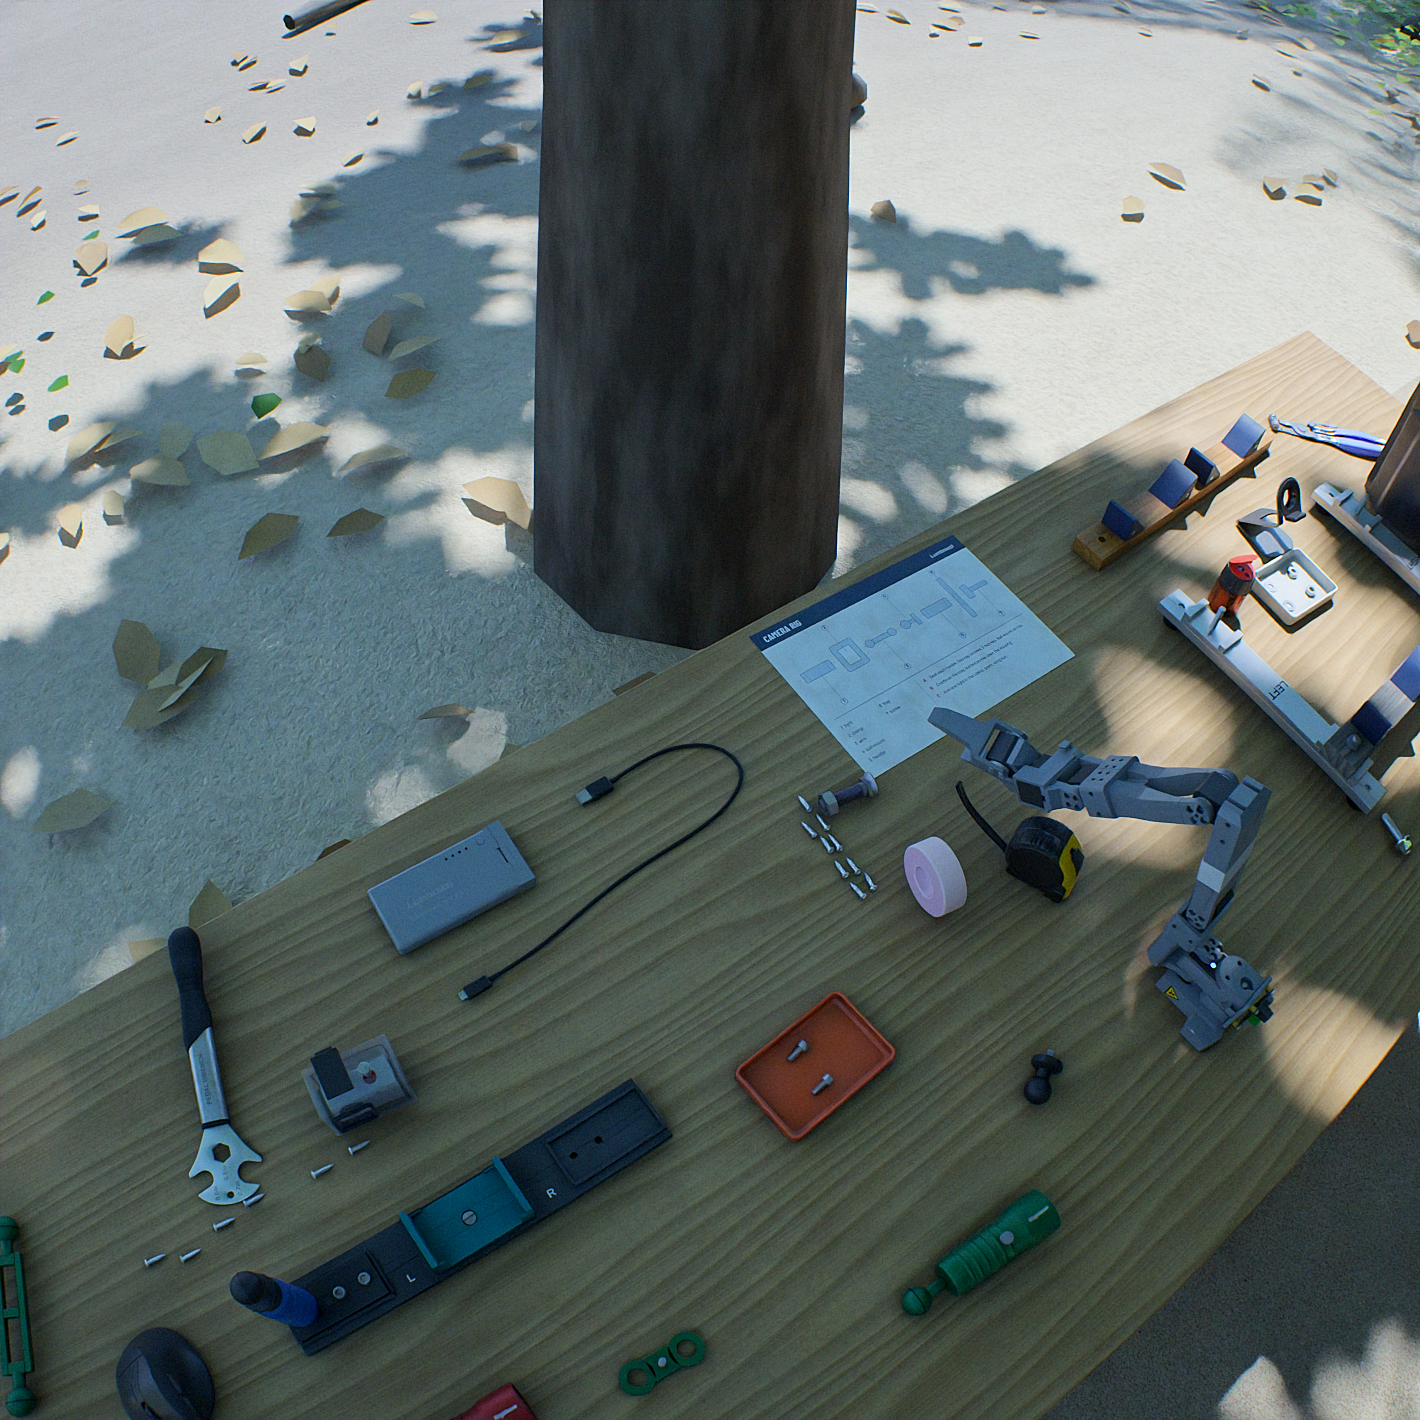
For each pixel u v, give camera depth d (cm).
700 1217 85.9
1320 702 118.2
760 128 142.6
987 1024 96.1
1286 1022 95.8
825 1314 81.3
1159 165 357.1
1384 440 145.6
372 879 102.5
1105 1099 91.9
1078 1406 141.5
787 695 116.2
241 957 97.3
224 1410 73.9
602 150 146.3
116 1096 88.6
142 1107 88.3
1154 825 108.3
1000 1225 82.5
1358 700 118.6
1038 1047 94.8
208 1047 90.1
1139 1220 85.4
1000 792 110.1
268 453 252.0
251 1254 81.8
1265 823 108.6
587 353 176.7
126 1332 76.6
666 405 179.2
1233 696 118.2
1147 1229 84.9
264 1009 94.5
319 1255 82.3
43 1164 84.2
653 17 128.0
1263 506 136.9
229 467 250.3
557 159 155.1
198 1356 75.5
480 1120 90.0
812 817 107.9
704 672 117.5
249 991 95.4
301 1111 89.4
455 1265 81.6
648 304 164.9
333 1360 77.3
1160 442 143.0
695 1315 81.2
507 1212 83.6
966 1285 79.8
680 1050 94.2
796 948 100.0
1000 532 131.1
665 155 144.8
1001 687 117.6
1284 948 100.3
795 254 161.7
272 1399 74.9
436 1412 75.5
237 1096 89.7
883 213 326.9
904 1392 77.5
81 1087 88.8
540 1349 79.1
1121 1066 93.7
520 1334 79.7
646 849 105.4
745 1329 80.6
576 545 213.7
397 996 96.0
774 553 211.3
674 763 111.0
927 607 123.7
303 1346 76.4
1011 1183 87.7
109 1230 81.6
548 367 188.2
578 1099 91.4
